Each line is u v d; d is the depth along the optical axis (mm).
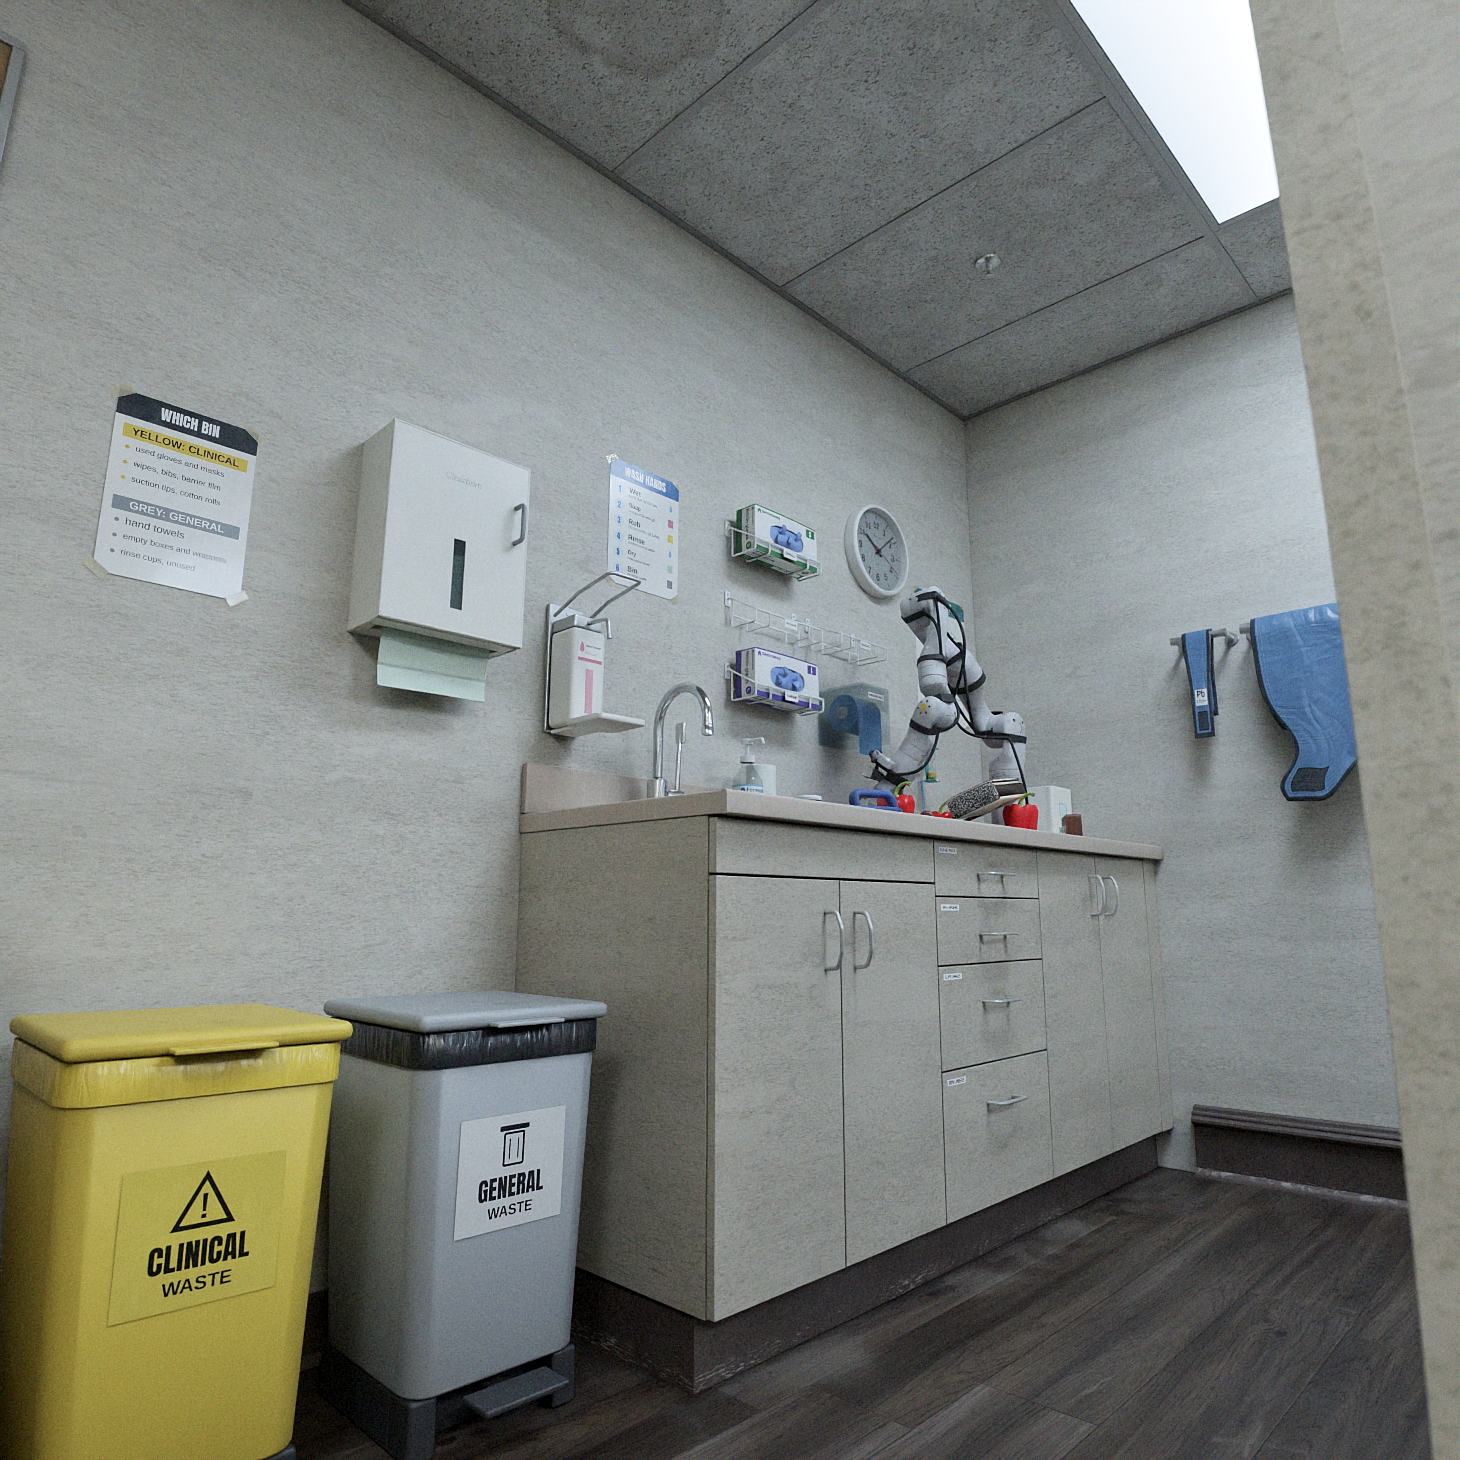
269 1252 1071
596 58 1952
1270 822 2524
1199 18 1842
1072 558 3038
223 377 1560
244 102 1646
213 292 1565
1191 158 2198
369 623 1610
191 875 1426
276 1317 1069
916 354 3008
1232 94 2018
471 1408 1187
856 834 1731
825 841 1665
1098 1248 1958
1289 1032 2420
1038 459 3175
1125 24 1860
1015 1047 2032
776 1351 1484
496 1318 1264
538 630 1950
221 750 1481
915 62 1958
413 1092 1239
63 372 1390
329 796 1594
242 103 1643
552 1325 1323
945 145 2176
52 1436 915
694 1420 1287
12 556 1315
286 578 1592
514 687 1889
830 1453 1206
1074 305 2754
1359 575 439
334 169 1756
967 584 3265
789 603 2550
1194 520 2781
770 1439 1239
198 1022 1124
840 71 1982
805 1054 1553
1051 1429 1259
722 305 2522
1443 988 394
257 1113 1079
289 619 1586
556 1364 1325
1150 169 2237
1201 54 1923
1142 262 2565
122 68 1503
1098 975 2366
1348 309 457
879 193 2328
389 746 1684
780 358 2674
